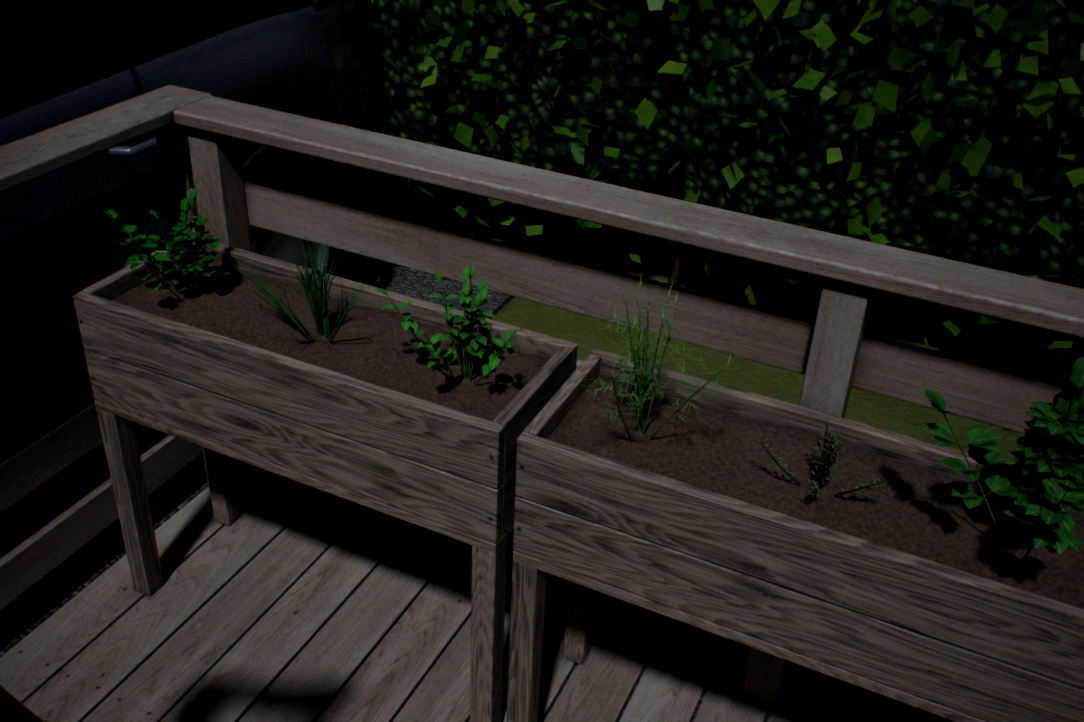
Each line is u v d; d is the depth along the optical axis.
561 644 2.182
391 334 1.898
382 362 1.817
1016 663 1.388
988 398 1.658
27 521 2.427
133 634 2.151
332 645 2.151
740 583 1.528
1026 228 2.753
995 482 1.437
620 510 1.564
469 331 1.735
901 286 1.543
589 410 1.717
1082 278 2.697
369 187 4.165
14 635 2.137
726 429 1.698
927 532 1.498
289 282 2.034
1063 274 2.733
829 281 1.609
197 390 1.860
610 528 1.592
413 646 2.159
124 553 2.353
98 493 2.220
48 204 2.104
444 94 3.291
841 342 1.646
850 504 1.544
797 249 1.606
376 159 1.847
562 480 1.586
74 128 1.896
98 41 2.168
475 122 3.310
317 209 2.076
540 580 1.729
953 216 2.832
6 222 2.025
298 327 1.796
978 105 2.552
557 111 3.145
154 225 2.361
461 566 2.364
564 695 2.070
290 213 2.111
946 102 2.709
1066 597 1.399
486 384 1.765
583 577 1.660
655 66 3.000
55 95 2.091
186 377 1.857
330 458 1.790
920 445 1.620
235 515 2.450
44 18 2.056
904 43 2.682
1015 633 1.369
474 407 1.710
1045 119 2.610
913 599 1.412
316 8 2.792
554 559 1.669
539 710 2.036
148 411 1.949
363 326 1.912
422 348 1.862
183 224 1.928
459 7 3.125
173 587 2.268
